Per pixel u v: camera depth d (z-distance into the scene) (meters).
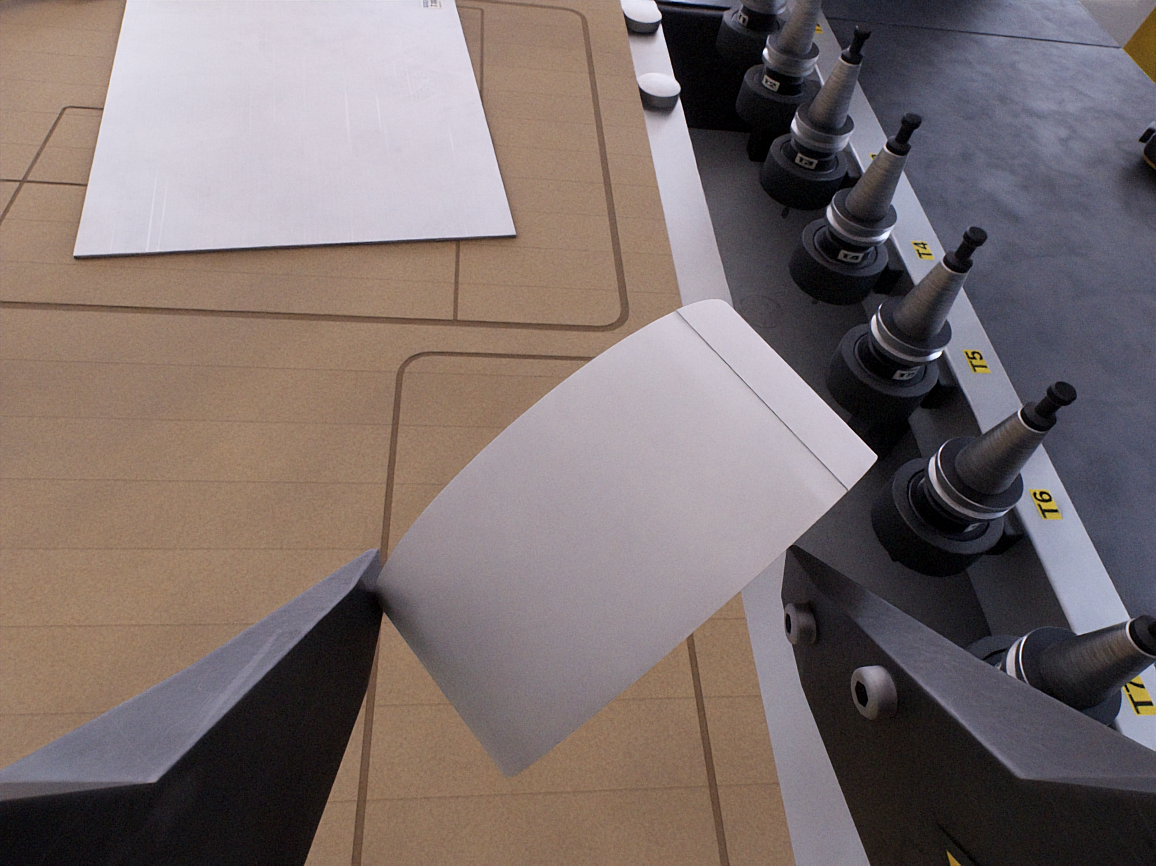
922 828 0.085
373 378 0.480
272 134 0.606
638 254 0.581
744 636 0.410
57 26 0.661
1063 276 0.653
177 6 0.697
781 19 0.815
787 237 0.873
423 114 0.647
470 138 0.635
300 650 0.095
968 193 0.709
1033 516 0.468
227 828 0.081
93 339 0.471
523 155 0.635
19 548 0.389
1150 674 0.415
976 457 0.421
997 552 0.482
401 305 0.520
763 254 0.850
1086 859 0.061
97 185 0.547
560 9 0.790
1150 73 2.614
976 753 0.074
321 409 0.462
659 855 0.344
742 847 0.350
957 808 0.078
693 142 0.962
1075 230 0.696
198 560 0.397
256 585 0.393
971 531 0.455
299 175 0.581
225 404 0.455
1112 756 0.071
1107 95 0.859
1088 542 0.462
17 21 0.658
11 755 0.335
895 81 0.817
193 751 0.075
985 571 0.499
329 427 0.455
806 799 0.379
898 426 0.653
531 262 0.561
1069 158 0.769
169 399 0.453
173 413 0.447
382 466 0.444
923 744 0.084
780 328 0.784
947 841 0.080
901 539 0.463
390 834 0.335
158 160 0.571
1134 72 0.902
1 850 0.054
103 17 0.678
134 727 0.077
